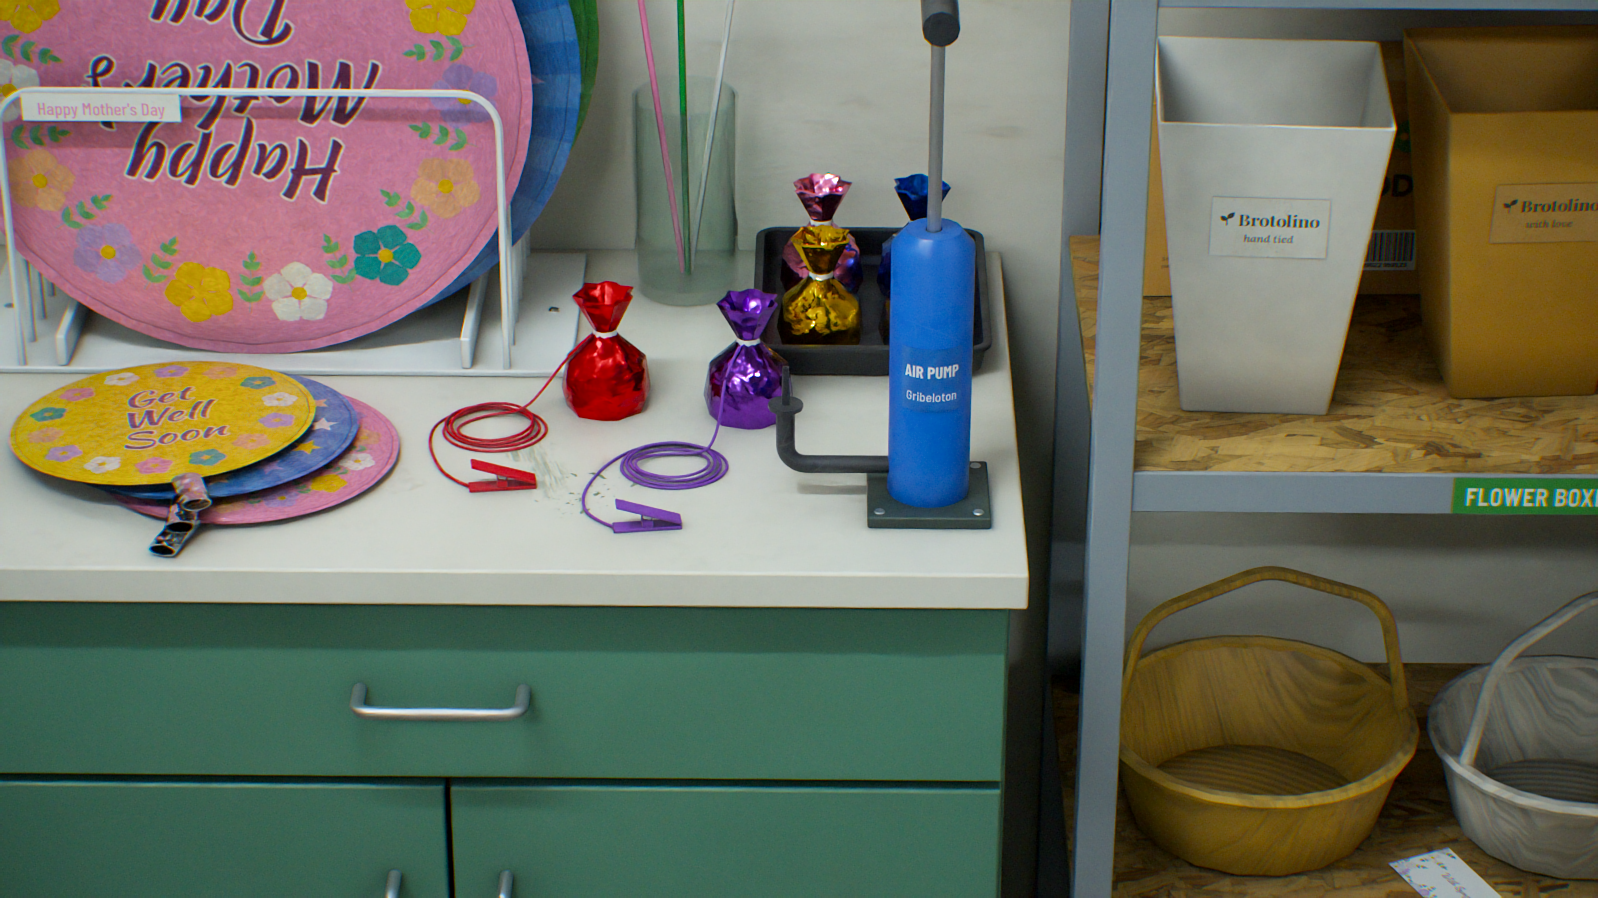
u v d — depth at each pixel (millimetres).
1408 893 3079
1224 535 3346
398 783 2852
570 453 2892
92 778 2856
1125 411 2781
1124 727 3184
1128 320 2746
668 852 2874
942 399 2756
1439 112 2799
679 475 2844
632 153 3178
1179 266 2817
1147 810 3114
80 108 2898
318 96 2915
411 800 2854
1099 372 2767
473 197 2956
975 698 2807
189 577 2739
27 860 2883
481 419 2940
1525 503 2816
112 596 2747
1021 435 3301
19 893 2897
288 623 2782
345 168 2943
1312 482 2810
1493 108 2939
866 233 3180
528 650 2791
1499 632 3390
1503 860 3114
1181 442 2848
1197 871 3106
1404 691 3141
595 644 2788
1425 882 3091
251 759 2838
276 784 2851
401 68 2904
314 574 2737
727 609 2773
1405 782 3224
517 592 2743
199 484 2778
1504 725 3232
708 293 3139
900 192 3080
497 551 2759
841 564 2744
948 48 3131
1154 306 3052
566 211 3203
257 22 2887
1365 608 3380
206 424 2876
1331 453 2833
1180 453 2832
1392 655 3123
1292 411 2885
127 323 3012
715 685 2804
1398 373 2950
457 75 2907
